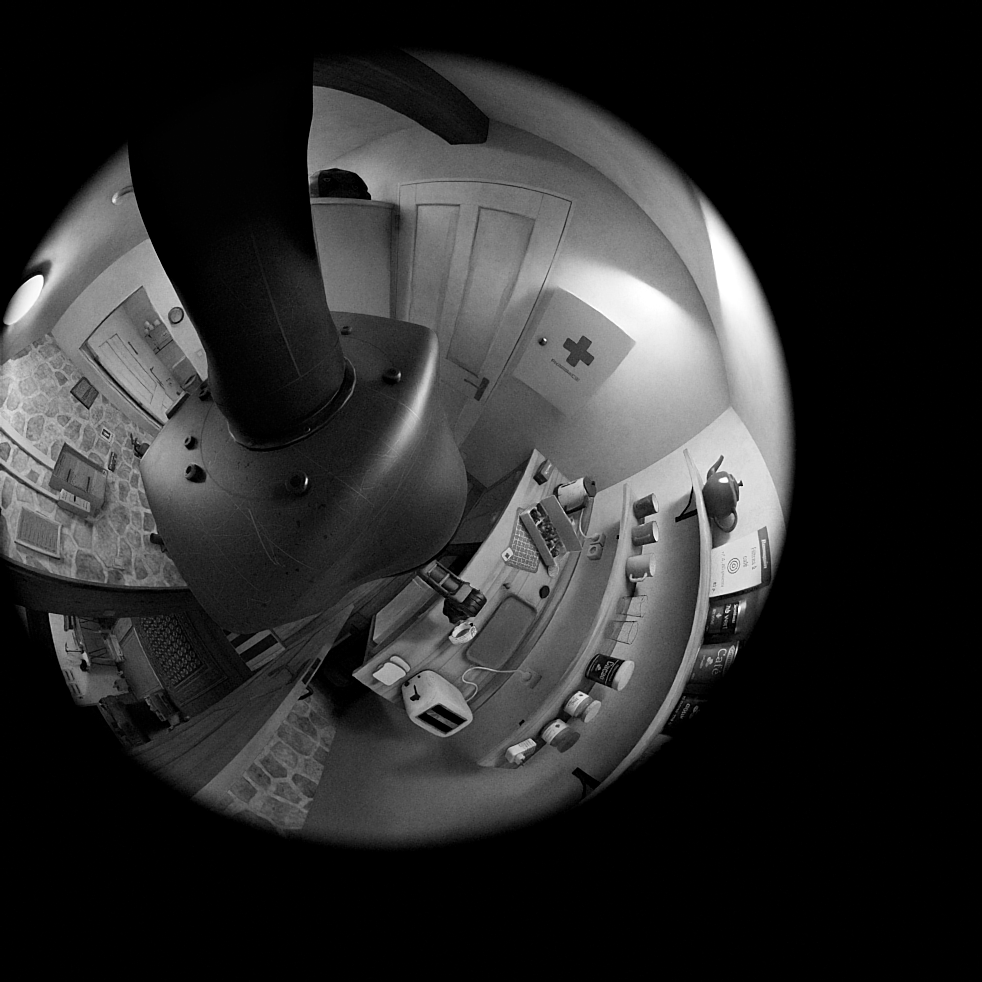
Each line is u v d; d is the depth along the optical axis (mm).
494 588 592
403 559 81
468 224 393
